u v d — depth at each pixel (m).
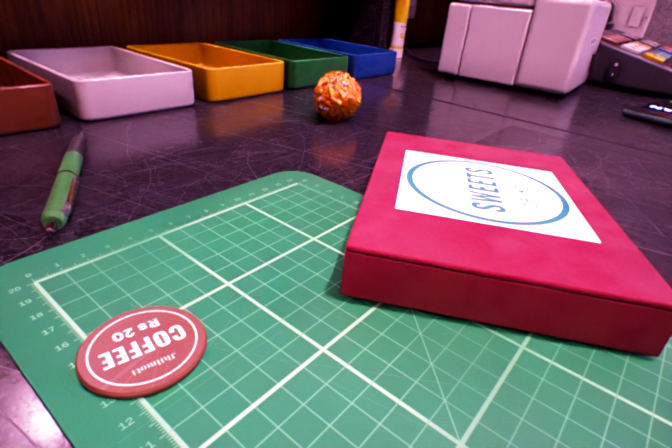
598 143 0.397
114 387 0.120
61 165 0.238
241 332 0.147
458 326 0.158
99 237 0.191
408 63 0.739
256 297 0.163
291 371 0.134
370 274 0.157
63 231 0.197
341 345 0.145
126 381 0.122
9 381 0.125
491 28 0.578
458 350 0.148
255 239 0.200
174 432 0.113
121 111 0.345
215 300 0.160
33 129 0.303
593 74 0.674
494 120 0.441
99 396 0.121
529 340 0.155
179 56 0.519
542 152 0.359
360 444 0.114
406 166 0.232
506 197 0.207
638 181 0.316
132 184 0.244
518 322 0.154
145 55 0.447
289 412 0.121
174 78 0.369
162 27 0.540
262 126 0.359
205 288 0.166
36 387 0.122
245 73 0.424
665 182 0.319
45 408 0.119
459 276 0.150
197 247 0.190
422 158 0.246
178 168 0.269
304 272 0.180
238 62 0.504
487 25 0.580
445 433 0.119
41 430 0.113
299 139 0.338
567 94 0.603
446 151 0.264
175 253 0.184
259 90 0.446
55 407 0.117
